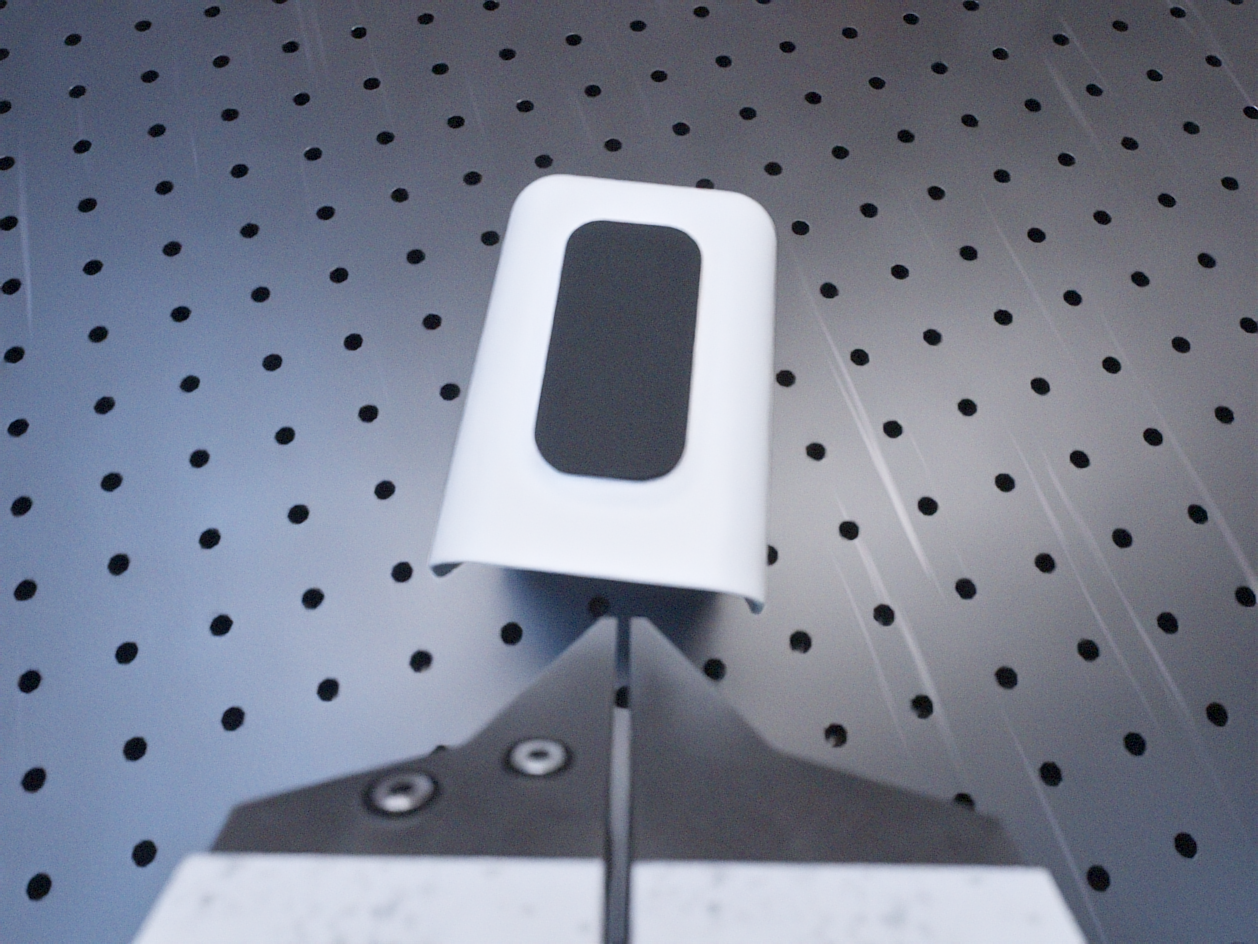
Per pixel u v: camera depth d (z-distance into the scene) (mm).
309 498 231
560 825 78
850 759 208
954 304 257
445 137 278
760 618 221
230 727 212
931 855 76
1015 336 253
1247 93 291
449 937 65
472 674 214
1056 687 215
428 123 280
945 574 226
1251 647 220
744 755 91
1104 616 222
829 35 297
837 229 267
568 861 75
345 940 65
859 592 224
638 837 77
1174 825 204
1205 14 304
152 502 229
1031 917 68
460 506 157
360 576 223
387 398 242
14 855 197
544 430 157
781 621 220
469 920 66
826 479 235
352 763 206
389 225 264
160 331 249
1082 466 243
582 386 161
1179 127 284
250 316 251
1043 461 238
